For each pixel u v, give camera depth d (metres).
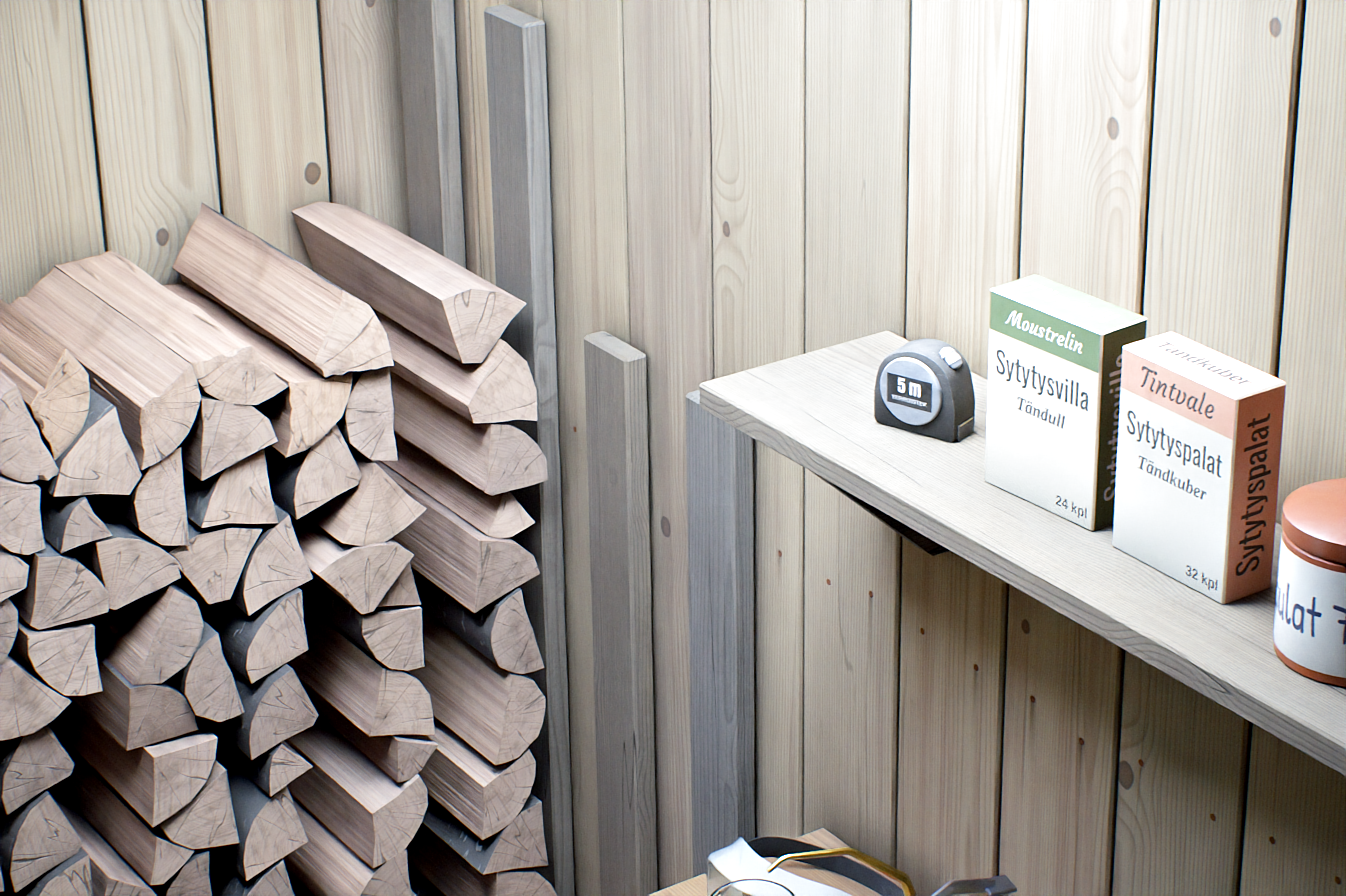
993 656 2.393
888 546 2.481
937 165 2.296
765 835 2.770
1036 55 2.163
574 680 3.017
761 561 2.657
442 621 2.998
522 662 2.934
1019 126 2.202
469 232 2.970
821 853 2.301
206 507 2.669
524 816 3.005
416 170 2.971
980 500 2.104
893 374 2.198
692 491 2.672
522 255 2.830
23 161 2.799
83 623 2.642
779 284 2.522
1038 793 2.388
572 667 3.014
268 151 2.946
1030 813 2.404
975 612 2.399
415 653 2.860
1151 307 2.125
